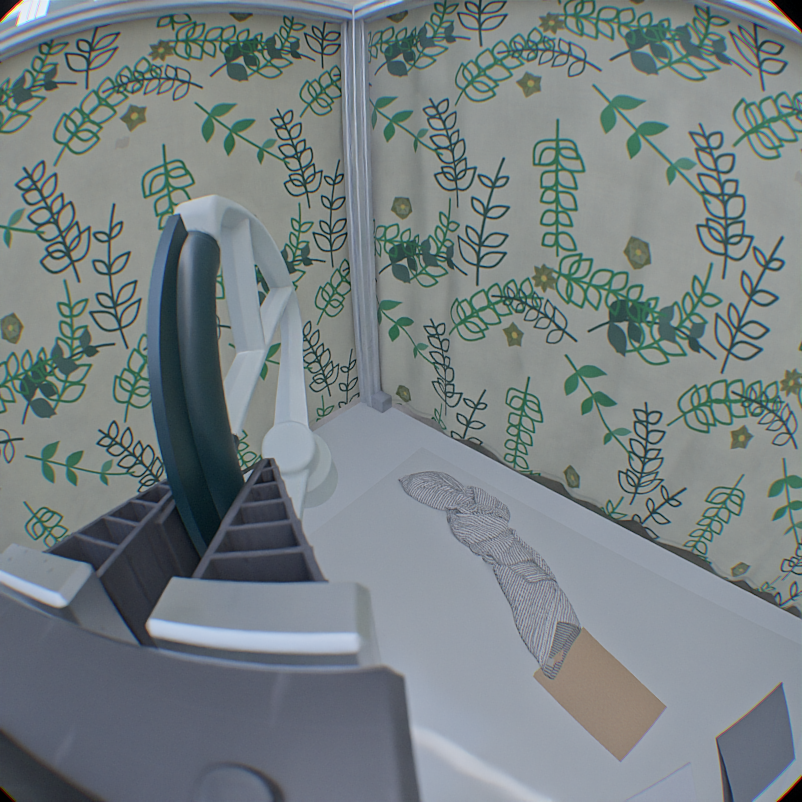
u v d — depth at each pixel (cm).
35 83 10.2
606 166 28.3
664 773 14.7
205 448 7.1
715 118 16.3
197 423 6.9
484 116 33.6
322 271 55.0
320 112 40.6
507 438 55.6
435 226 47.4
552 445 51.4
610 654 30.4
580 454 48.3
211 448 7.2
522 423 52.3
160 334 5.7
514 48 25.8
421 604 39.2
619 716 23.5
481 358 53.3
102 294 31.1
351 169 47.1
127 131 23.7
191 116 28.3
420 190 45.6
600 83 22.6
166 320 6.0
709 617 30.0
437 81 34.2
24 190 17.0
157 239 33.7
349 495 53.6
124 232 30.0
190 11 17.3
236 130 33.7
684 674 24.9
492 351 51.5
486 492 50.6
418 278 54.0
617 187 29.0
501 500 51.8
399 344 64.1
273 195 42.6
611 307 36.9
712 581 34.4
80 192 23.4
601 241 33.5
